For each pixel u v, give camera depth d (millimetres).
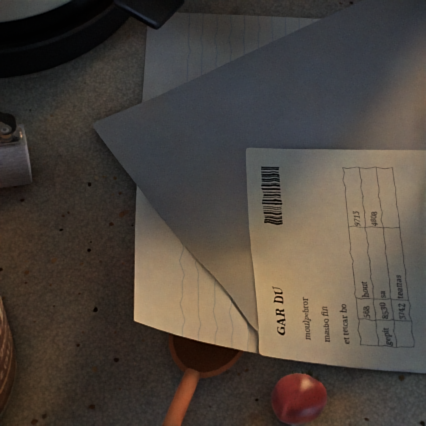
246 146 553
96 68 577
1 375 448
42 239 519
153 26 544
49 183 536
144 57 582
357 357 490
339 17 603
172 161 544
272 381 486
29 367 483
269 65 582
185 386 465
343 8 609
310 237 524
